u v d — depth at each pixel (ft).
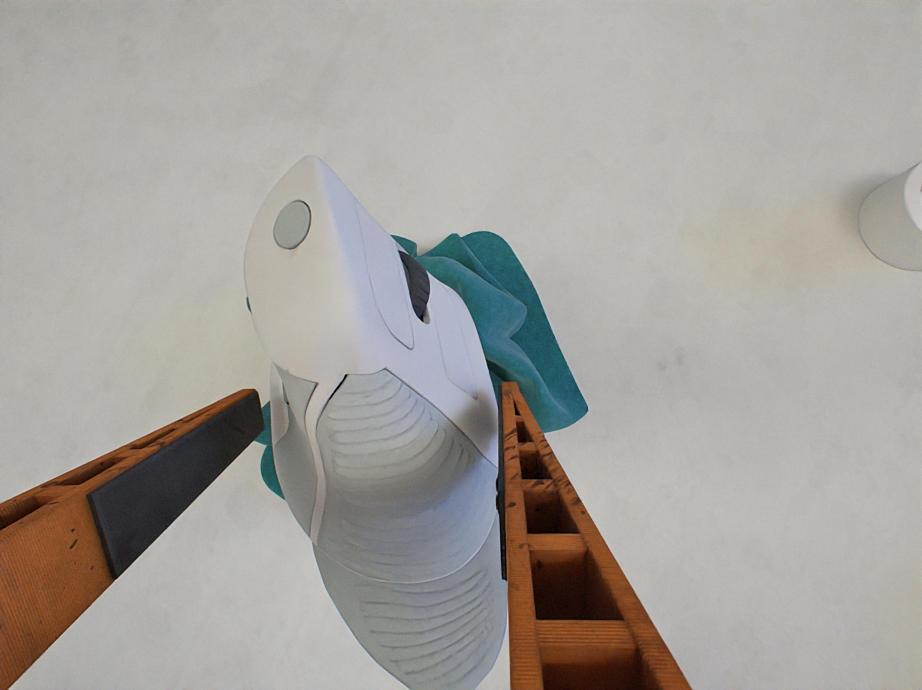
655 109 1.006
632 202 0.969
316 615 0.864
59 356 1.008
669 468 0.863
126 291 1.025
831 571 0.809
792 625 0.799
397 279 0.332
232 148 1.074
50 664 0.886
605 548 0.175
